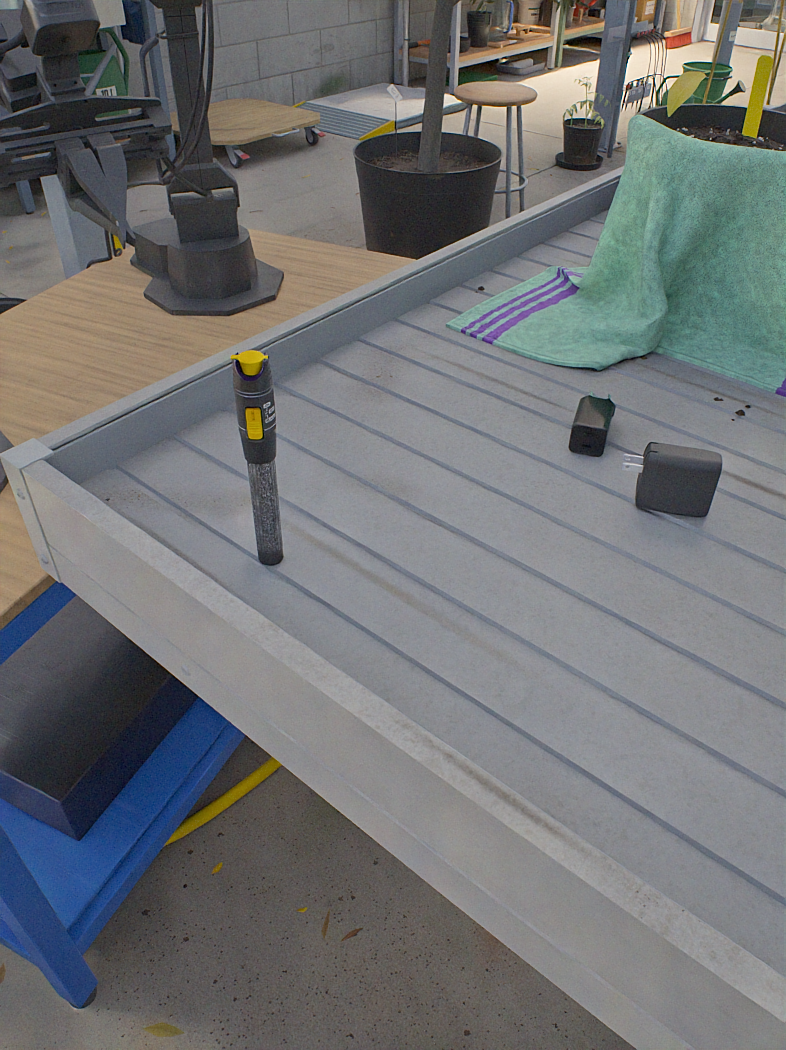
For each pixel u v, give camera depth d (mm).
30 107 602
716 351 883
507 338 900
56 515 639
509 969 1101
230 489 695
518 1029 1042
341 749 497
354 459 730
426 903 1172
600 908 389
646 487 656
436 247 2649
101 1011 1055
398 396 818
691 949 361
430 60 2474
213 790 1313
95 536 602
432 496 689
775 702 526
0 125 599
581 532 656
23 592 745
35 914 893
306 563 624
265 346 831
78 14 557
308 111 4195
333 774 525
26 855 1067
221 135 3834
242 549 639
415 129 4446
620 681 537
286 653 496
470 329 918
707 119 961
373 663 548
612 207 892
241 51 4363
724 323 893
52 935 935
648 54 6295
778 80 5625
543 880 412
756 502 684
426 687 532
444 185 2501
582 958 426
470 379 840
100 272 1310
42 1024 1041
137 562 570
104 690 1156
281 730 550
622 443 751
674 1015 393
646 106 4928
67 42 578
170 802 1144
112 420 723
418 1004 1066
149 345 1115
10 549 790
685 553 634
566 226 1168
